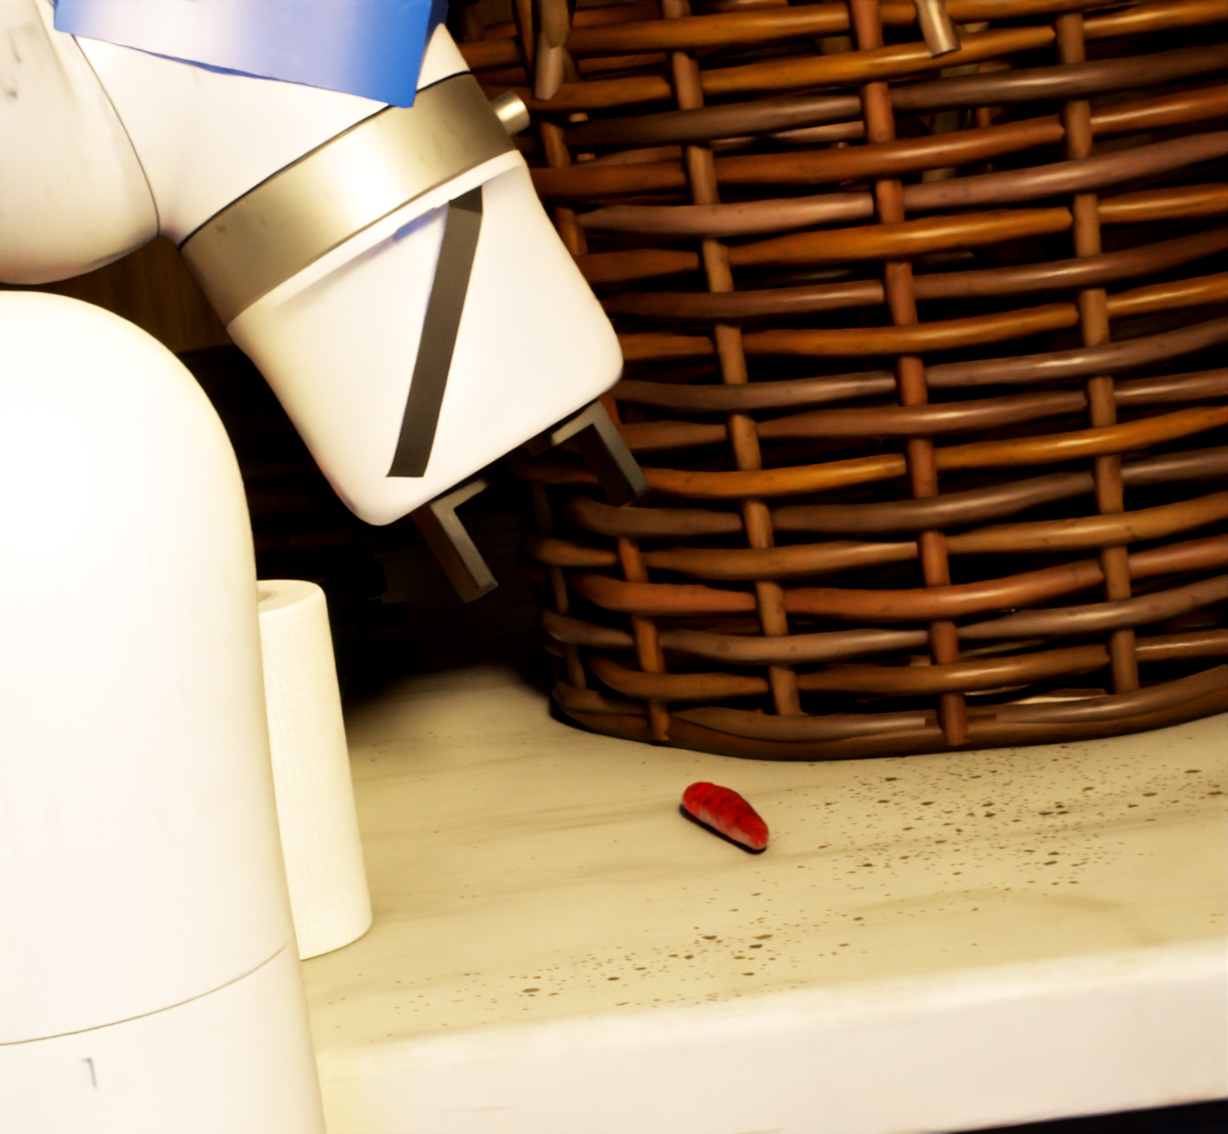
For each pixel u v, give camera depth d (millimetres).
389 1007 667
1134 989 636
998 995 637
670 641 831
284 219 721
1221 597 796
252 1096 528
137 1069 514
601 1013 646
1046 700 801
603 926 701
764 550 798
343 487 745
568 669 876
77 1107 512
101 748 503
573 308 749
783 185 772
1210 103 764
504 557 1134
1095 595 913
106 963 510
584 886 732
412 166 722
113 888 508
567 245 812
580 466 840
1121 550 785
